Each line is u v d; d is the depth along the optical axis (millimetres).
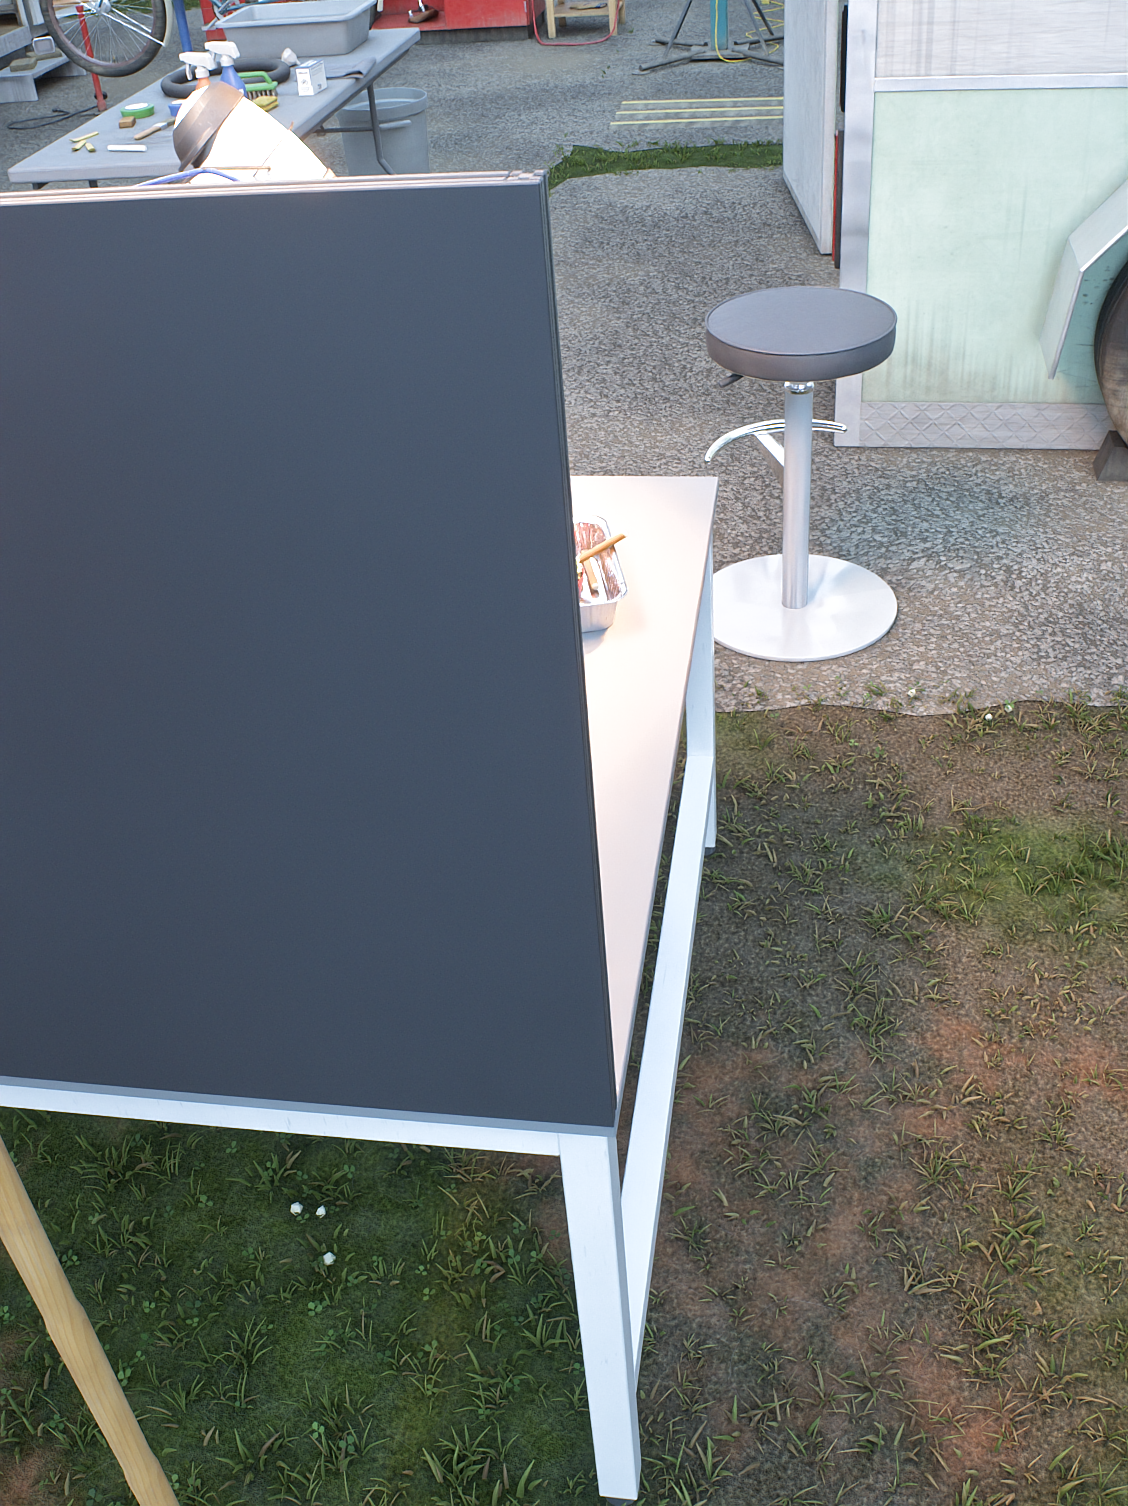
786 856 2587
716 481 2205
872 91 3353
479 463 884
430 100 7647
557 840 1055
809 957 2382
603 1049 1182
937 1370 1788
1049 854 2540
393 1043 1218
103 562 971
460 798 1046
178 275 841
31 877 1167
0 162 7302
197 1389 1837
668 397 4244
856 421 3846
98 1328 1910
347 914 1135
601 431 4086
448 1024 1193
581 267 5245
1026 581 3278
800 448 2998
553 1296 1905
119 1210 2071
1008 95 3314
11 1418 1819
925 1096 2135
